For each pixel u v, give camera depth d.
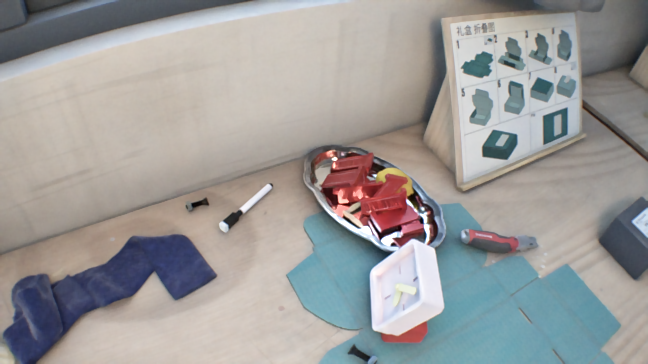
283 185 0.766
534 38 0.781
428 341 0.558
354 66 0.753
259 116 0.728
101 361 0.504
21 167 0.554
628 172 0.855
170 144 0.675
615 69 1.263
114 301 0.553
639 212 0.657
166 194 0.742
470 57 0.715
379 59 0.769
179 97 0.626
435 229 0.688
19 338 0.487
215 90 0.649
